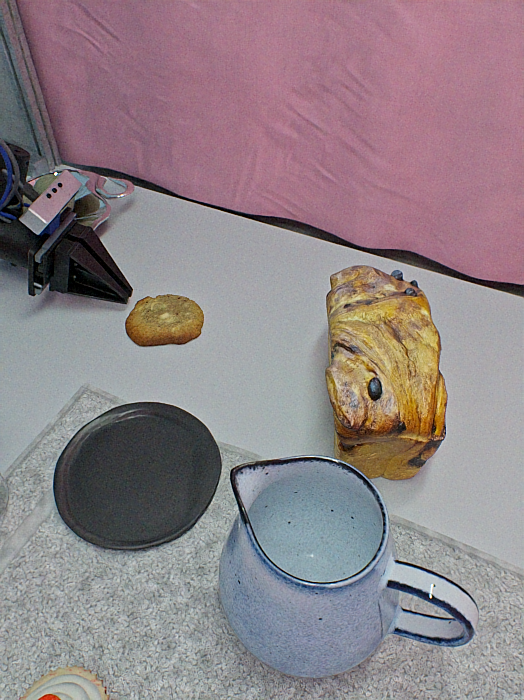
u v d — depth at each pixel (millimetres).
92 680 402
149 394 635
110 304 738
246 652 451
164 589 484
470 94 641
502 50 594
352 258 809
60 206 624
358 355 496
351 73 677
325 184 801
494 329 712
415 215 778
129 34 775
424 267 856
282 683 437
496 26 585
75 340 692
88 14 788
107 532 511
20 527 522
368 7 620
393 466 538
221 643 456
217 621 467
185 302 725
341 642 362
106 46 809
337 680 439
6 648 453
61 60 855
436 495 552
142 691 433
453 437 599
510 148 648
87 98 889
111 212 884
